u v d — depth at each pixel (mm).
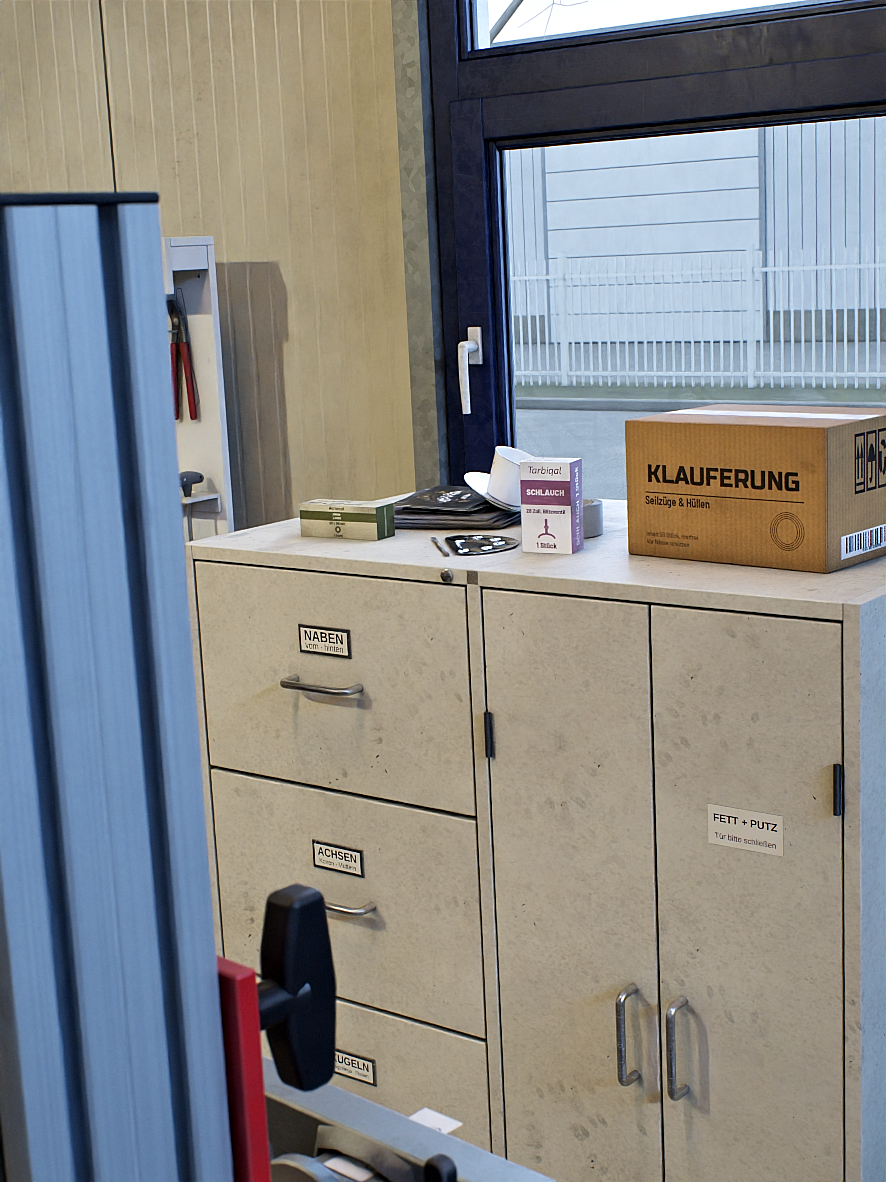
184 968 583
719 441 2216
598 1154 2343
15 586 521
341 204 3531
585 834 2259
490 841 2358
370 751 2462
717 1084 2204
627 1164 2315
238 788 2641
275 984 664
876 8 2679
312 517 2613
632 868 2223
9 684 523
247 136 3651
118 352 552
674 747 2152
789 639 2028
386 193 3457
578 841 2268
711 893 2157
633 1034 2270
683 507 2271
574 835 2270
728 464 2213
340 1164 712
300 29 3516
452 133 3176
